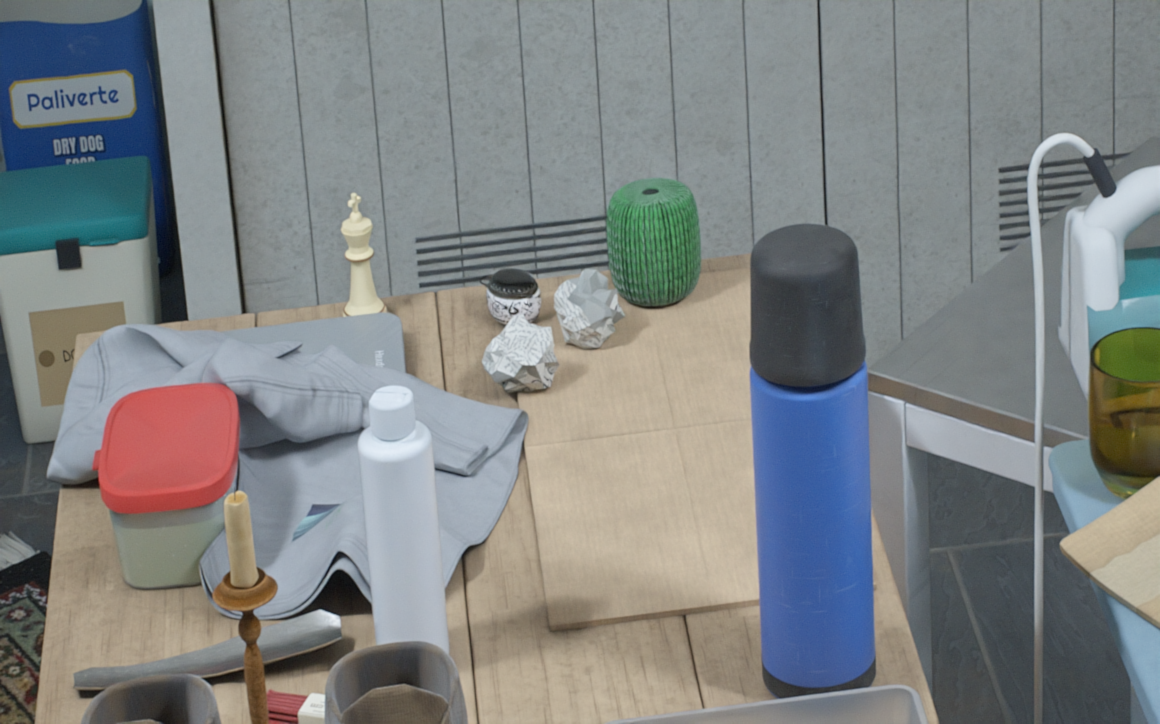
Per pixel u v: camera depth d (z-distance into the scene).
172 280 4.937
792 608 2.096
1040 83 4.334
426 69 4.244
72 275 4.433
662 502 2.351
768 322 2.032
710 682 2.158
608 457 2.412
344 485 2.409
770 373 2.041
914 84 4.316
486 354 2.501
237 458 2.329
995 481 4.251
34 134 4.837
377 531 2.147
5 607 4.152
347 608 2.271
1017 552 4.100
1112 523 2.219
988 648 3.923
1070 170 4.383
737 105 4.303
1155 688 2.076
